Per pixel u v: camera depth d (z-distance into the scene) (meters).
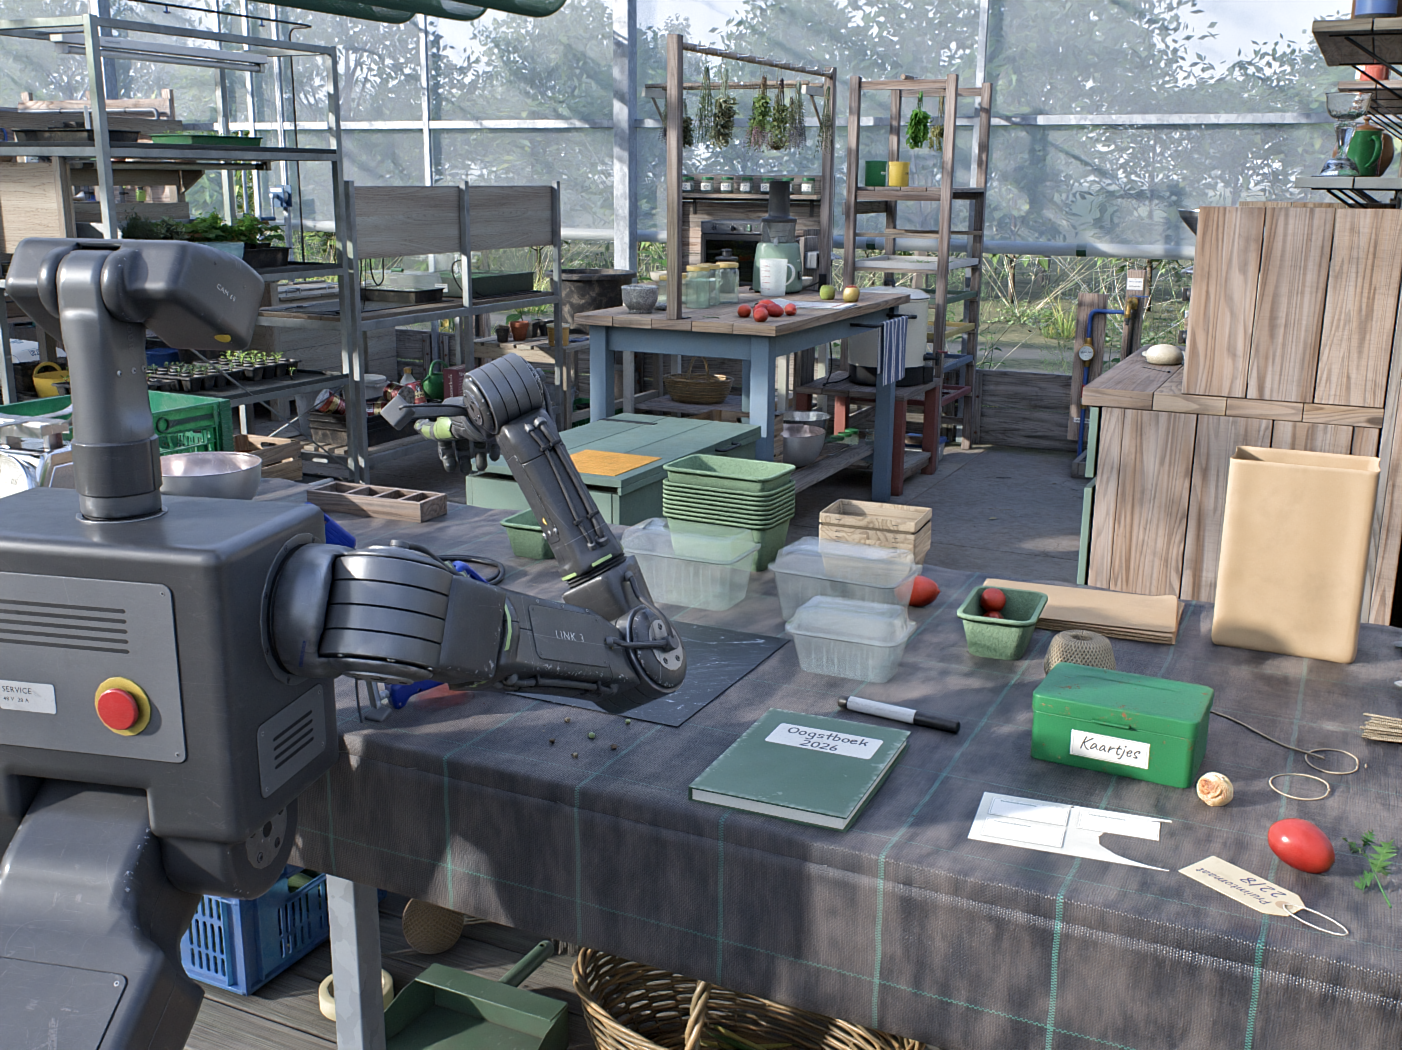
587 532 1.332
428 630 1.073
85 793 1.106
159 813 1.065
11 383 4.597
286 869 1.905
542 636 1.204
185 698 1.034
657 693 1.320
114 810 1.092
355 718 1.464
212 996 1.876
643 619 1.326
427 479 6.217
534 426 1.333
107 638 1.034
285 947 1.931
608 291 7.281
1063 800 1.289
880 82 6.210
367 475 5.476
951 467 6.585
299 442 5.412
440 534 2.215
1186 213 4.610
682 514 2.041
